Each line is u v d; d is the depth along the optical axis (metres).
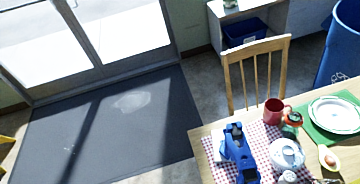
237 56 1.162
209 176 0.862
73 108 2.392
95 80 2.618
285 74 1.272
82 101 2.441
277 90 2.024
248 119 1.003
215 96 2.120
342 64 1.404
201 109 2.046
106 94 2.441
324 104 0.966
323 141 0.862
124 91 2.416
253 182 0.599
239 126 0.685
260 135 0.938
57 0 1.929
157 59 2.623
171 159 1.758
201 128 1.020
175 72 2.465
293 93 1.966
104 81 2.605
